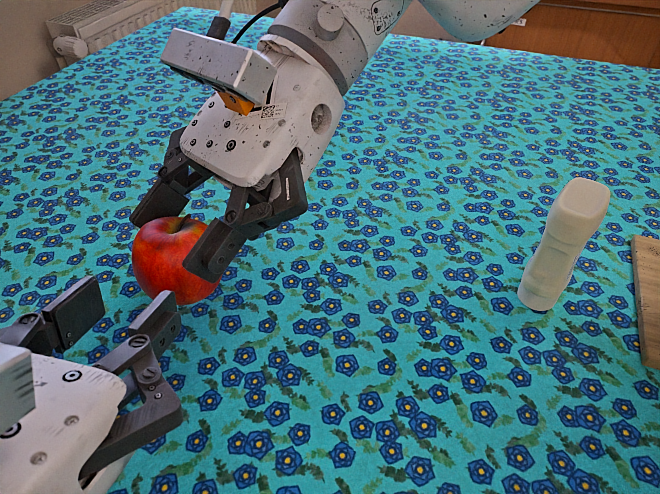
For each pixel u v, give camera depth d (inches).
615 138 29.94
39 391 7.89
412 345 18.79
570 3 60.81
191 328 19.52
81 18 46.24
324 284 21.21
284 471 15.32
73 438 7.26
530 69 37.65
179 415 8.64
